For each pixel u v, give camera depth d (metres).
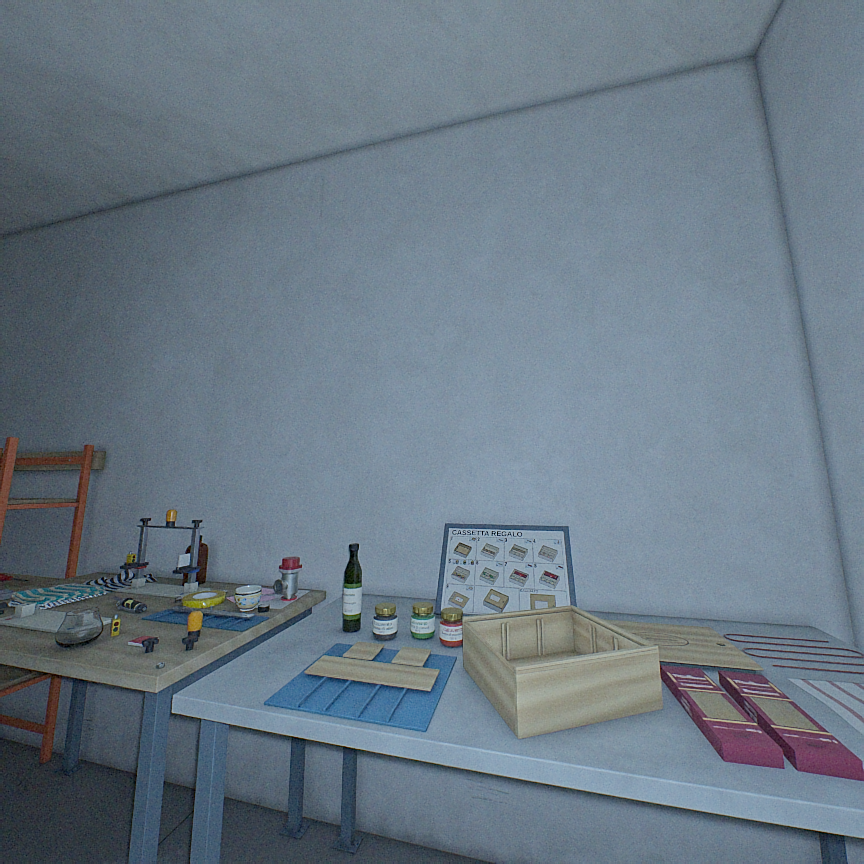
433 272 1.675
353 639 1.066
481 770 0.613
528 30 1.400
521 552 1.322
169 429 1.910
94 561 1.899
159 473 1.882
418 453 1.560
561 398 1.451
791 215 1.315
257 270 1.931
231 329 1.912
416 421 1.584
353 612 1.122
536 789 1.268
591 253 1.511
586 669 0.697
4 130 1.784
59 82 1.573
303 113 1.718
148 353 2.030
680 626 1.115
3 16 1.343
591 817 1.217
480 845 1.282
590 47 1.454
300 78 1.568
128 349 2.073
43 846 1.306
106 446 2.001
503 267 1.596
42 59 1.485
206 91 1.618
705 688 0.750
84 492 1.913
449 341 1.604
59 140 1.842
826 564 1.169
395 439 1.595
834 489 1.179
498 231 1.628
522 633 0.948
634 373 1.400
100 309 2.182
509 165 1.666
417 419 1.585
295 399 1.750
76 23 1.369
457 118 1.743
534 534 1.353
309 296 1.823
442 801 1.333
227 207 2.056
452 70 1.539
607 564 1.322
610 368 1.424
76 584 1.518
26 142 1.850
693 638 1.026
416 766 1.373
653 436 1.350
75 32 1.396
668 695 0.776
